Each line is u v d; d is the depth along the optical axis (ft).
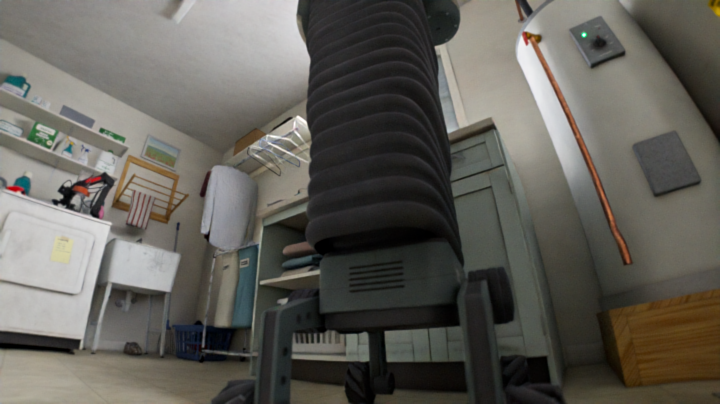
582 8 3.299
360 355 3.453
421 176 1.592
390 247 1.657
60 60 7.542
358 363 2.645
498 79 5.733
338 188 1.588
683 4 2.515
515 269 2.777
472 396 0.991
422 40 2.272
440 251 1.550
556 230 4.260
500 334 2.678
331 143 1.770
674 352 1.840
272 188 9.264
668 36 3.001
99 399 2.038
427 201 1.546
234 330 8.089
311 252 5.357
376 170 1.542
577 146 3.157
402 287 1.527
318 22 2.417
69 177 7.564
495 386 0.977
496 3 6.390
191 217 10.574
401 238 1.630
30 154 6.666
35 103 6.522
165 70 8.421
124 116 9.383
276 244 5.817
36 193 6.743
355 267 1.681
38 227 4.936
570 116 3.069
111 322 7.490
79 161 7.477
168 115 10.220
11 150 6.411
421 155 1.668
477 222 3.199
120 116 9.265
